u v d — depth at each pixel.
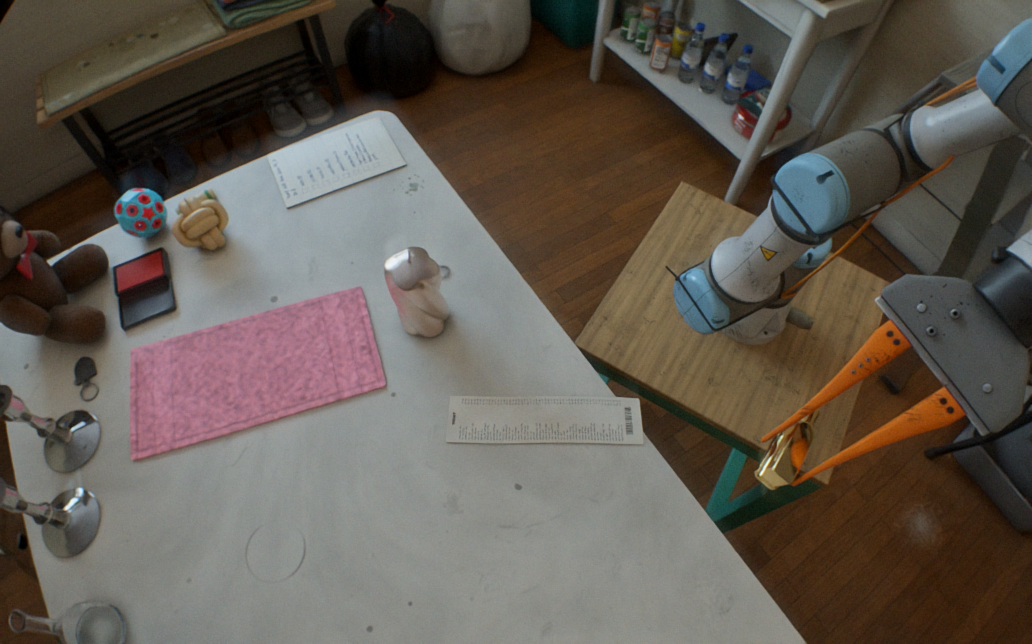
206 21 1.579
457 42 2.021
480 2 1.920
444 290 0.789
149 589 0.577
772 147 1.753
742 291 0.640
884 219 1.821
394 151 0.916
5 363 0.700
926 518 1.382
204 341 0.729
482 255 0.822
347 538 0.620
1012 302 0.291
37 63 1.469
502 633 0.580
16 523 0.986
